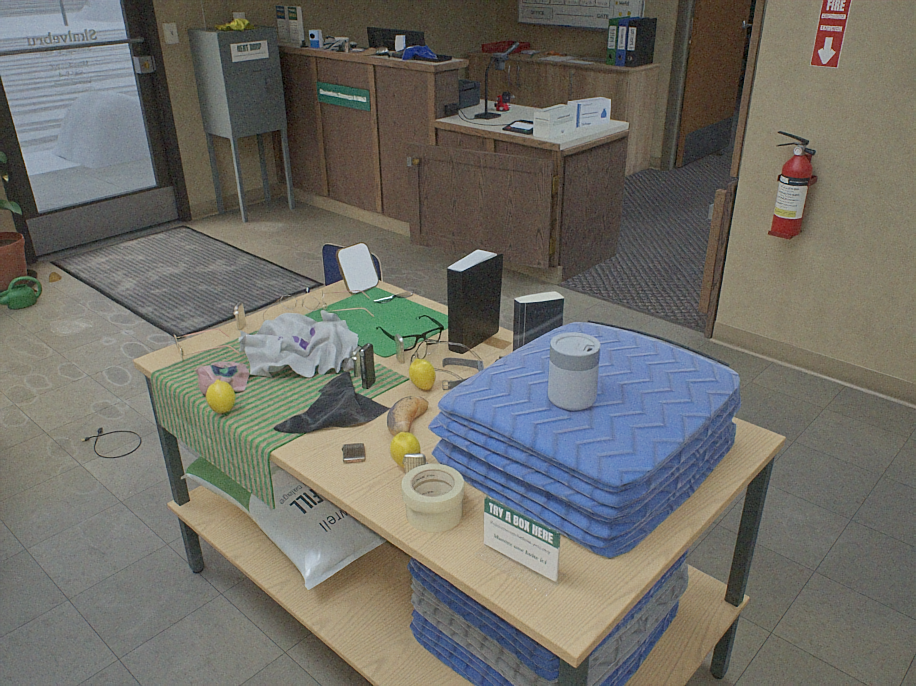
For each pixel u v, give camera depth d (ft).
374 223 16.466
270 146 17.839
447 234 13.913
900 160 9.094
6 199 14.082
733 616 5.859
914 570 7.428
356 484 4.906
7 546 7.850
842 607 7.029
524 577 4.180
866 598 7.122
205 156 16.717
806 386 10.462
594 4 19.742
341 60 15.265
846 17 8.948
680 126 19.826
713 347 11.475
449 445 4.940
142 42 15.143
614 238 14.572
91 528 8.077
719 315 11.442
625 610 4.010
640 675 5.400
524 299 5.997
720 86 20.616
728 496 4.766
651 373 5.043
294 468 5.066
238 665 6.534
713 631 5.734
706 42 19.219
